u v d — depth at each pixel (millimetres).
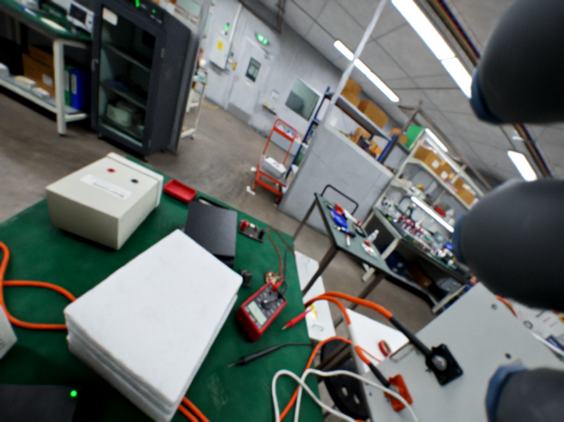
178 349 236
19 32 1612
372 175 2654
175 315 264
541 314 3465
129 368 197
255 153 4434
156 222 520
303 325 538
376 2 2569
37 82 1500
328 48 5119
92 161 1518
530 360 243
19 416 174
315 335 1265
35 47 1406
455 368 319
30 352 228
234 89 6193
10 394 180
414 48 2887
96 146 1675
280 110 6585
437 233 3049
